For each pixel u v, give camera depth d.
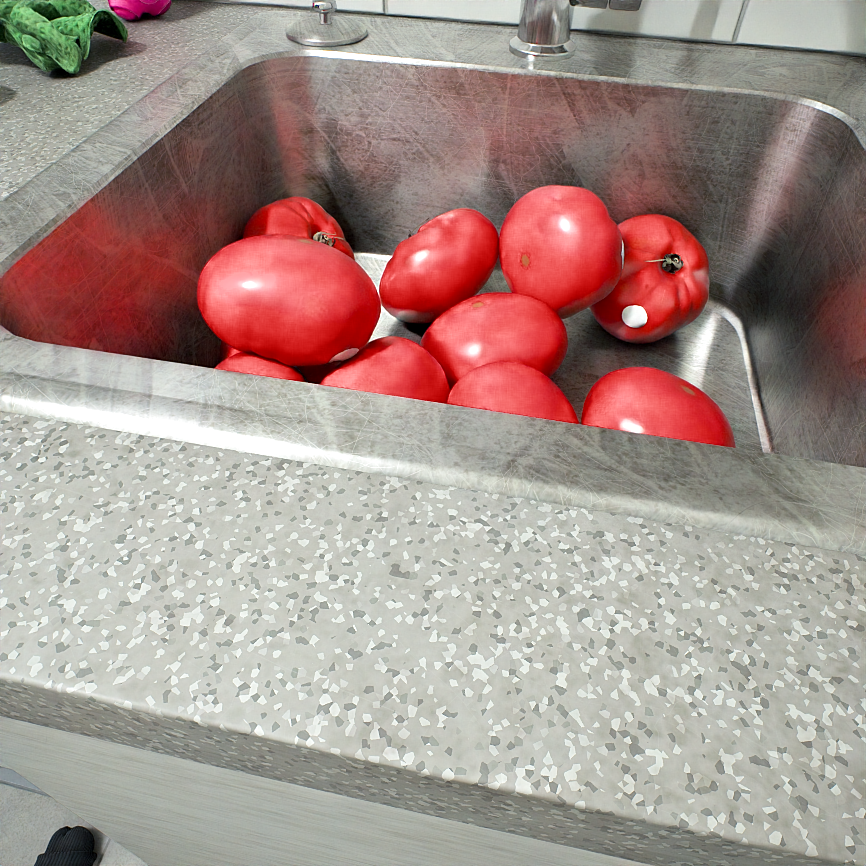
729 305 0.580
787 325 0.485
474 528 0.212
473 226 0.496
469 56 0.519
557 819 0.168
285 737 0.166
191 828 0.508
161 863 0.695
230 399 0.247
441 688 0.176
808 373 0.438
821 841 0.153
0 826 0.940
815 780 0.162
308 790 0.354
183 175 0.440
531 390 0.380
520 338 0.441
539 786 0.160
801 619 0.192
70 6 0.510
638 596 0.196
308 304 0.345
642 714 0.172
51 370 0.256
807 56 0.535
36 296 0.327
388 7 0.591
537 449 0.233
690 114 0.499
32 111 0.434
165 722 0.174
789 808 0.157
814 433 0.414
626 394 0.389
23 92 0.457
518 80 0.506
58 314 0.343
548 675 0.179
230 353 0.437
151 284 0.418
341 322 0.354
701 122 0.501
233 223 0.513
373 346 0.389
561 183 0.552
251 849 0.522
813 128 0.477
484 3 0.575
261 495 0.219
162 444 0.234
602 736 0.168
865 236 0.400
